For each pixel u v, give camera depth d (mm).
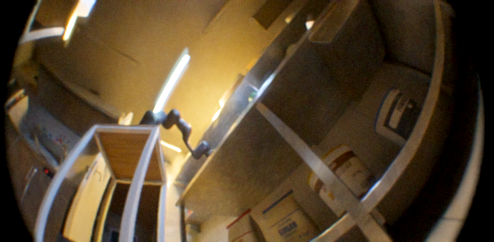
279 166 1092
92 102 1343
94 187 826
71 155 280
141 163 392
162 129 2999
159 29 2035
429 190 217
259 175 1073
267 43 2760
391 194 517
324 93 877
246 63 2863
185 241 753
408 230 176
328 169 346
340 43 554
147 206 3501
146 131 568
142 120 827
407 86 613
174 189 2309
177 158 3063
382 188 210
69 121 1287
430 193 189
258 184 1130
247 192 1145
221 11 2142
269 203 1231
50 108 957
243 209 1280
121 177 657
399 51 575
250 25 2486
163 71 2448
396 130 358
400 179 505
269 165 1049
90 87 1952
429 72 389
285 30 1708
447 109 270
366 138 816
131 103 2498
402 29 407
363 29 541
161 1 1763
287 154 1050
